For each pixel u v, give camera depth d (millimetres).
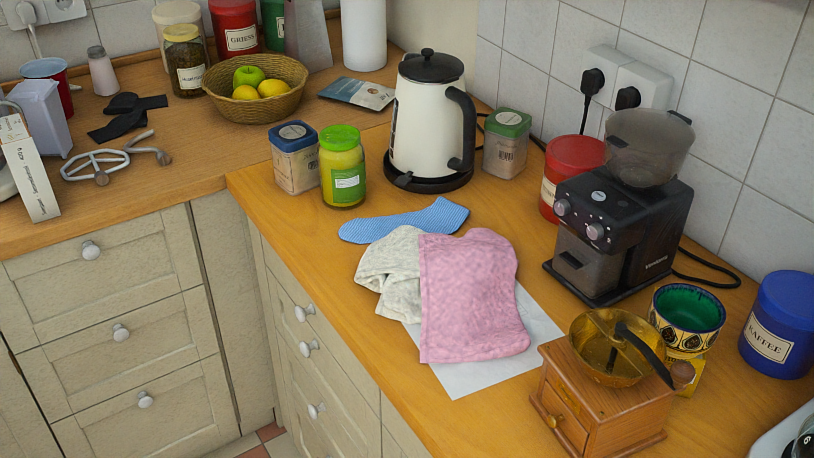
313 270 1153
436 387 964
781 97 991
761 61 998
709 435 904
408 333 1043
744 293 1114
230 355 1714
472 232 1148
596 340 878
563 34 1317
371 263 1115
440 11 1648
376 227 1237
